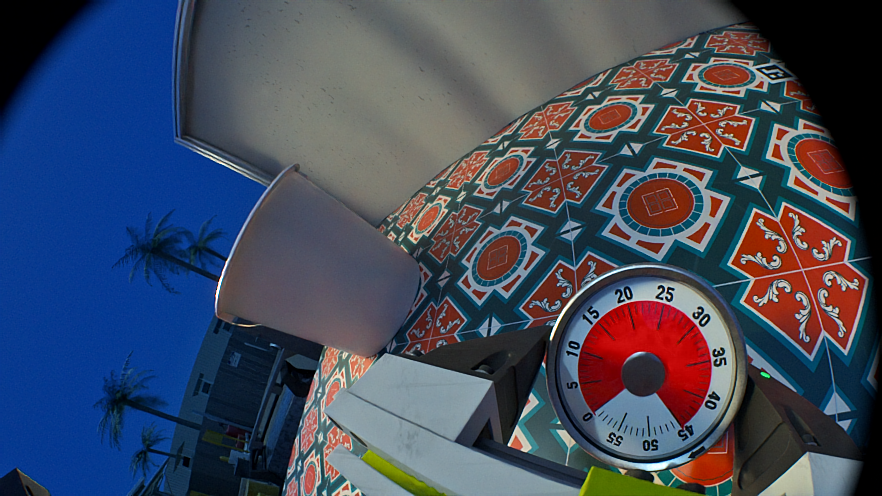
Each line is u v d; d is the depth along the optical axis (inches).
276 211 10.64
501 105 14.27
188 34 7.01
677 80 4.35
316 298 13.09
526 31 8.11
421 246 18.52
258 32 9.17
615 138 7.47
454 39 10.09
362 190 26.37
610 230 7.10
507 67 11.08
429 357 3.54
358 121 18.00
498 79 12.26
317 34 10.14
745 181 2.82
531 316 8.91
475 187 15.69
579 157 9.06
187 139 18.24
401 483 2.36
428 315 14.30
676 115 4.79
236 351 296.23
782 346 2.05
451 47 10.75
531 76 11.11
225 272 10.10
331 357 24.99
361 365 18.70
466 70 12.25
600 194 7.74
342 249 12.97
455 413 2.45
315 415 22.78
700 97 3.57
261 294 11.93
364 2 7.85
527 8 6.57
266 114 17.35
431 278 15.58
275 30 9.31
